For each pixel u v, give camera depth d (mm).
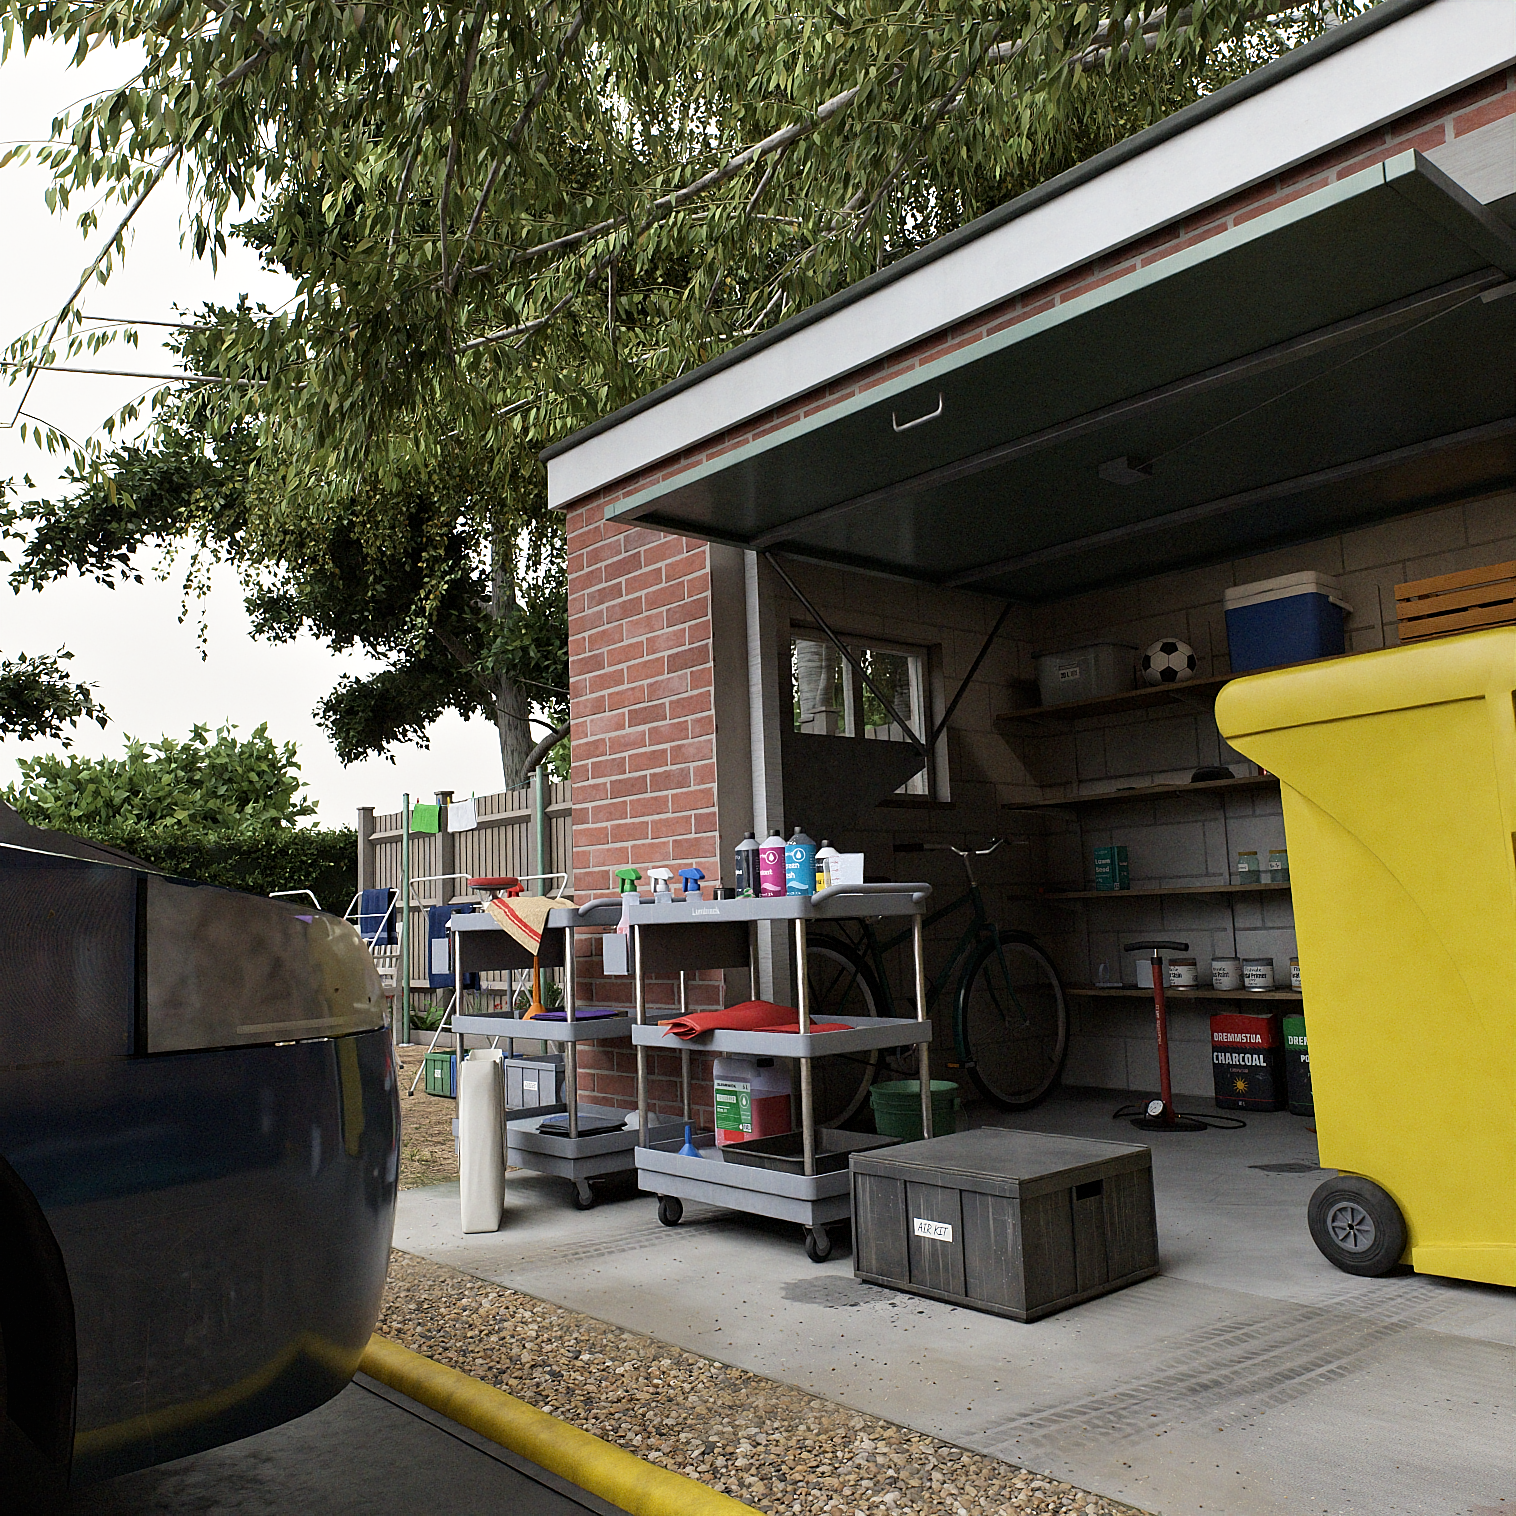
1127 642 5621
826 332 3734
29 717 22543
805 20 6261
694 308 6266
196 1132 1461
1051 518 4038
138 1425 1419
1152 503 3924
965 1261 2645
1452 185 2224
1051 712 5749
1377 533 5032
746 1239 3288
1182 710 5610
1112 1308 2614
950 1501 1793
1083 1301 2659
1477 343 2868
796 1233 3332
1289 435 3393
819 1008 4482
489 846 10068
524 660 11918
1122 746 5821
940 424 3229
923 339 3519
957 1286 2656
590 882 4540
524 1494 1847
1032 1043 5868
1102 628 5935
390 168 4988
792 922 4147
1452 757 2700
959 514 3964
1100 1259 2701
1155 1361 2301
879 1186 2829
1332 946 2881
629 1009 4206
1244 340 2810
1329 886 2894
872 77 4492
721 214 5836
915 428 3249
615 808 4457
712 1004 4019
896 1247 2783
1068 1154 2807
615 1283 2928
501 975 9842
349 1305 1622
